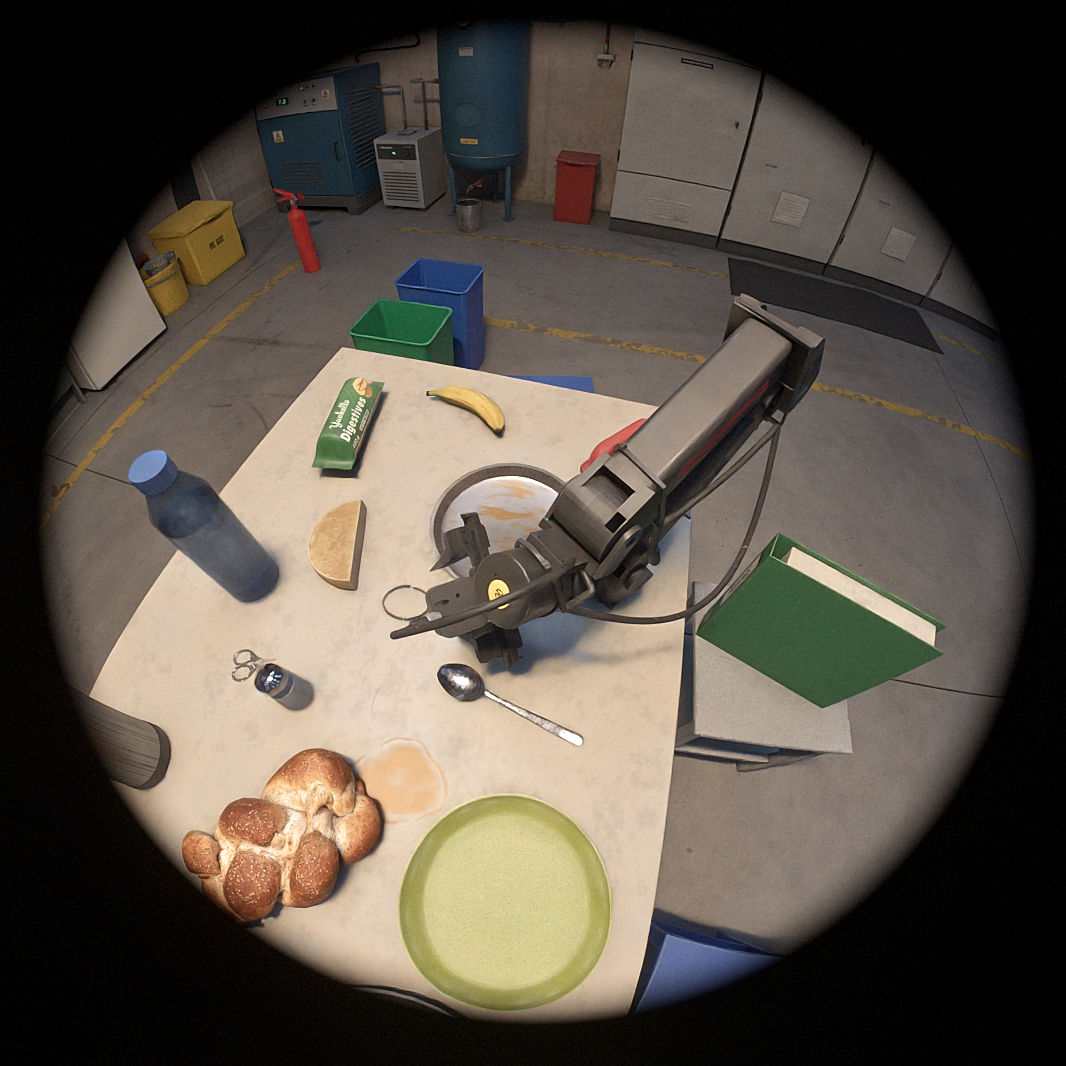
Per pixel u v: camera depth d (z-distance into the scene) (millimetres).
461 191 3462
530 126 2954
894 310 2723
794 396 394
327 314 2310
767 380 368
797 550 627
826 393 2094
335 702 500
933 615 1405
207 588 572
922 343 2496
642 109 2398
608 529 363
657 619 426
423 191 3082
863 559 1532
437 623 305
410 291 1654
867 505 1684
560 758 478
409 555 618
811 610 631
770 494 1691
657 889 962
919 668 1293
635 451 366
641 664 542
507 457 733
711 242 2976
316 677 515
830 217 2576
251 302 2391
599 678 531
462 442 749
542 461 731
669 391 2025
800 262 2899
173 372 2008
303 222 2351
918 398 2143
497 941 370
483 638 464
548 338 2229
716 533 1573
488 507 669
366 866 406
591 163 2783
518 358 2120
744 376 359
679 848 1016
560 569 324
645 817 445
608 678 531
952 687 1251
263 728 476
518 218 3166
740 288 2672
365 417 715
